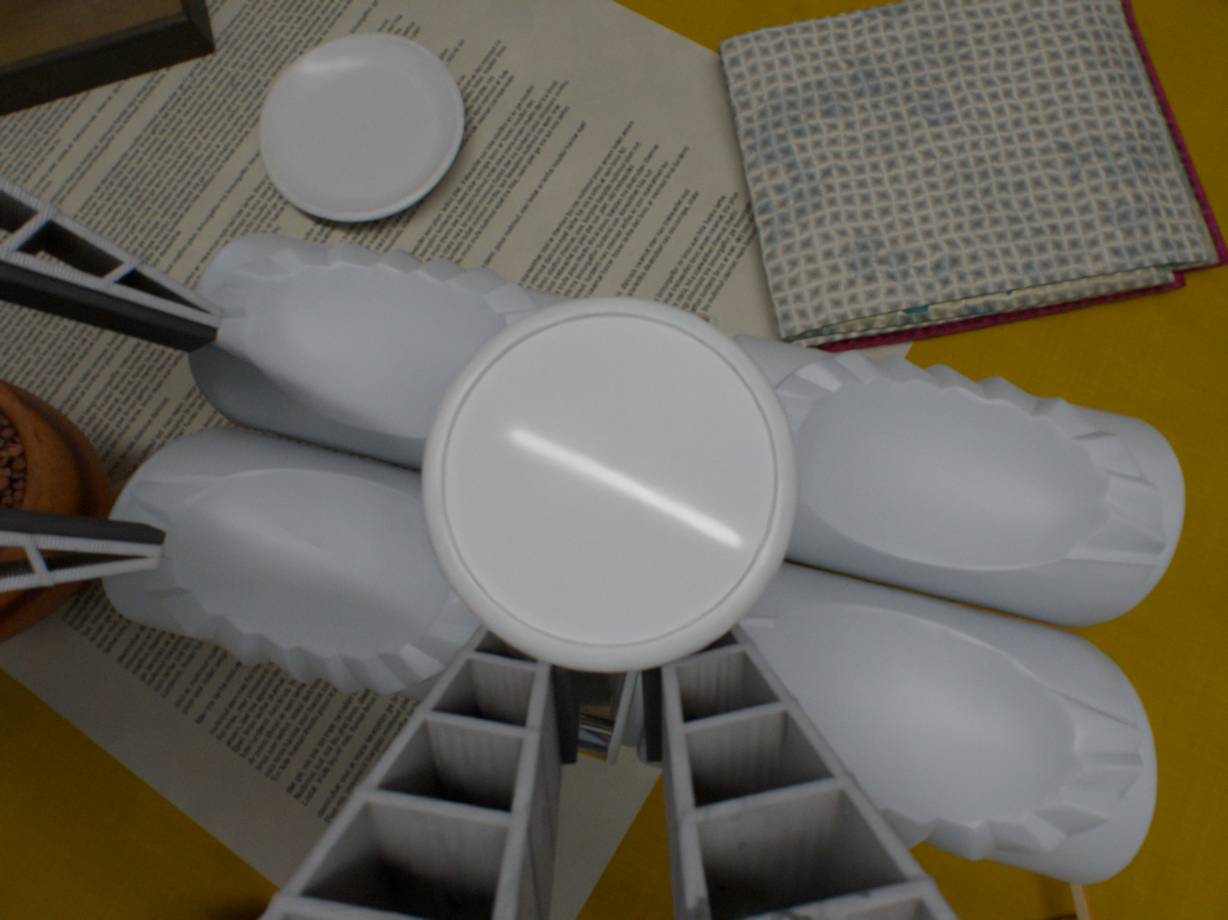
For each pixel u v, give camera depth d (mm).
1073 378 270
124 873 253
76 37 300
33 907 253
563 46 310
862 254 261
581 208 294
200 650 267
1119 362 270
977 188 264
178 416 286
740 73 279
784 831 55
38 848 257
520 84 307
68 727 265
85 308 83
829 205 265
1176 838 238
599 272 288
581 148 300
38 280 77
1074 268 256
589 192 295
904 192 265
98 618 272
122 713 264
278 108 297
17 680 269
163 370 290
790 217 267
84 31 300
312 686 262
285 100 298
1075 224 259
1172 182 265
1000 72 273
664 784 73
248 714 262
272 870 251
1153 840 238
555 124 302
